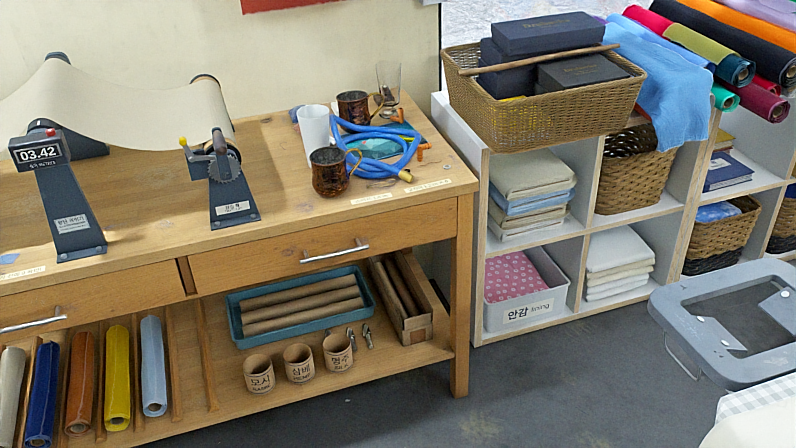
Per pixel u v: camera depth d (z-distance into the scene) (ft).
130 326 7.203
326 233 5.387
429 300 7.348
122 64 6.070
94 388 6.527
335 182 5.321
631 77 5.980
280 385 6.467
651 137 7.551
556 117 5.974
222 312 7.323
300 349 6.562
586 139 6.775
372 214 5.405
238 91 6.540
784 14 7.129
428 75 7.090
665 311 3.866
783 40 6.712
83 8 5.727
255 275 5.391
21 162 4.338
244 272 5.342
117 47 5.979
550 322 7.802
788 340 7.552
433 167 5.756
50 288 4.885
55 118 4.658
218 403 6.314
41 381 6.364
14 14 5.590
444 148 6.009
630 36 7.135
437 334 6.930
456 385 6.954
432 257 8.477
